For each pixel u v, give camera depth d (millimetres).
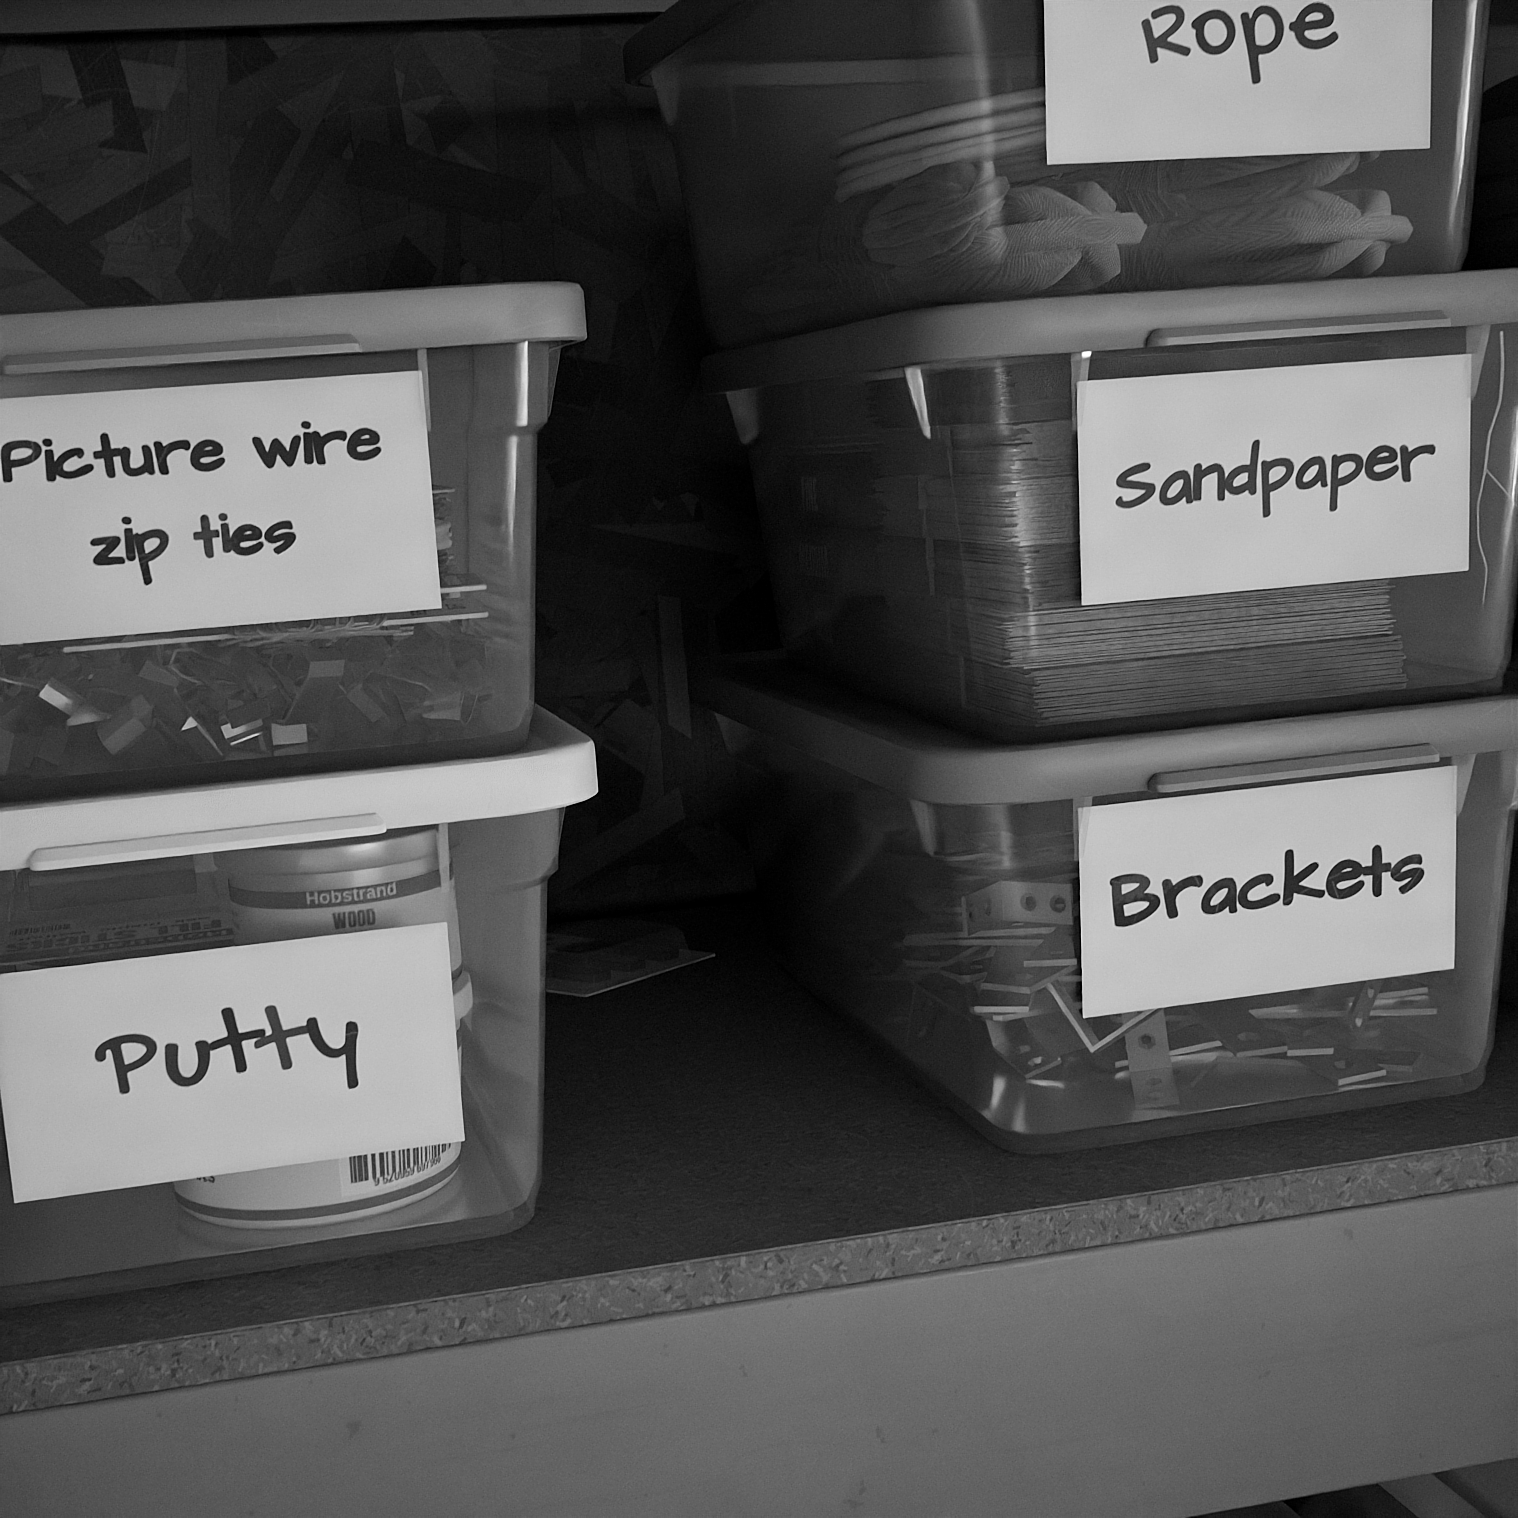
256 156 1033
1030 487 667
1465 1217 674
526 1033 688
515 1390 617
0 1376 587
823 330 736
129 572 606
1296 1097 710
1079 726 673
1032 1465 652
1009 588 691
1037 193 675
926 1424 644
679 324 1083
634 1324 622
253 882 653
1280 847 682
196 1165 626
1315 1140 686
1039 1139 705
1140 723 704
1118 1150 690
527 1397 617
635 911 1110
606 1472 625
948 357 635
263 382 602
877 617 777
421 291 592
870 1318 637
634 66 895
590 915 1106
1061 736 673
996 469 689
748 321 856
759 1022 867
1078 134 647
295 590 614
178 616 610
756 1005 893
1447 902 699
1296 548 671
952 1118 733
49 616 604
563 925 1065
